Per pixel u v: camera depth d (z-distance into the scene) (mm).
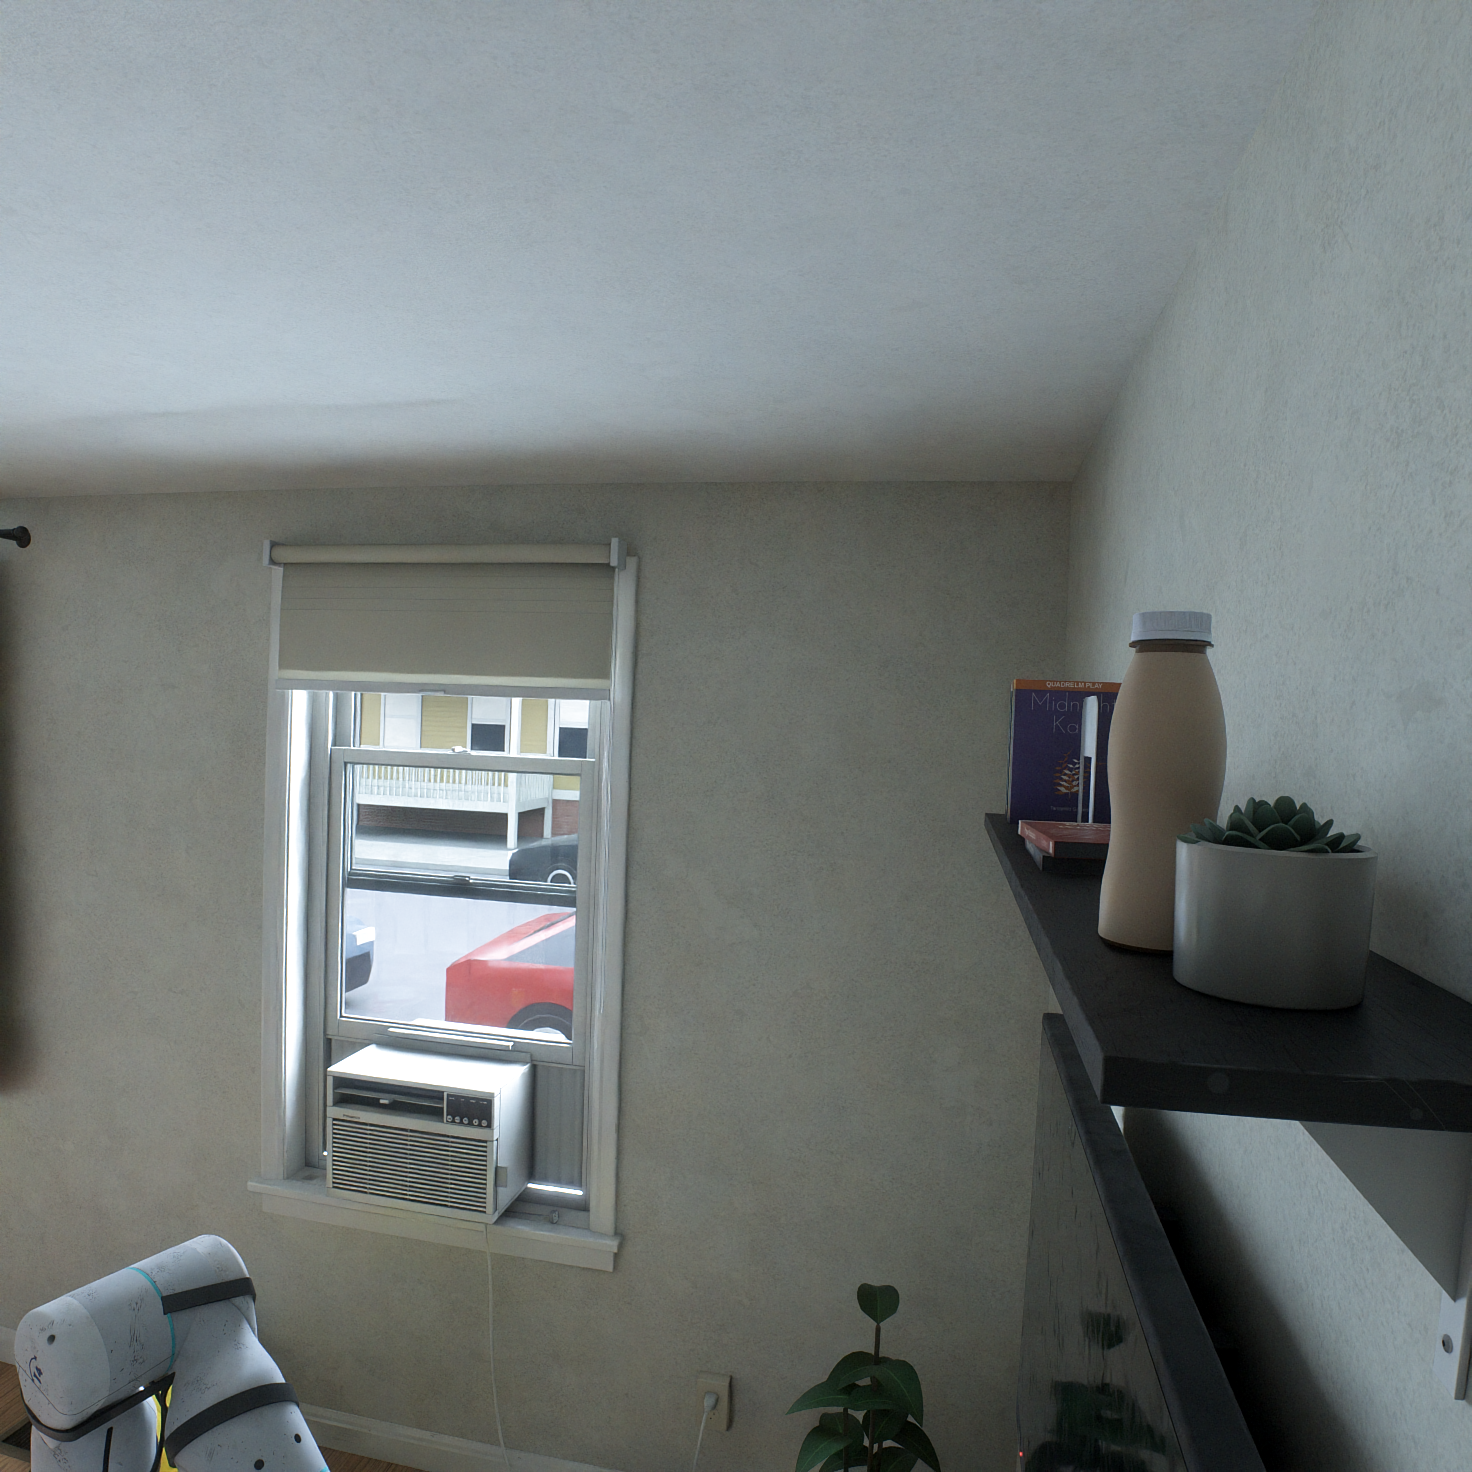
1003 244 1026
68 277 1160
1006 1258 2060
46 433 1882
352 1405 2365
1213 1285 790
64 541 2494
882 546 2094
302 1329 2388
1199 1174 856
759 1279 2163
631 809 2206
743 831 2158
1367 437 571
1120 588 1408
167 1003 2448
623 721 2191
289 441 1921
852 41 717
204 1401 813
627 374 1486
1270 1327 652
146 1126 2467
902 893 2095
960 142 843
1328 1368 552
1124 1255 681
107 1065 2488
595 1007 2225
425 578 2260
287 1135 2388
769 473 2066
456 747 2353
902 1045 2098
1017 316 1211
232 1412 809
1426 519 495
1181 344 1063
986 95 774
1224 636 868
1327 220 636
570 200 971
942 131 828
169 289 1198
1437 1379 431
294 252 1096
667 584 2184
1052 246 1024
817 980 2131
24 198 965
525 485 2246
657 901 2197
